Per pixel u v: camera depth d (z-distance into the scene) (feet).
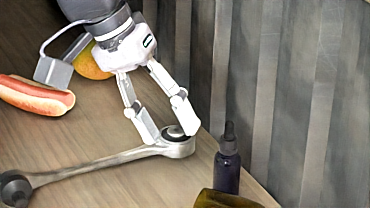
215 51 3.596
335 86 2.938
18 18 4.795
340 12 2.806
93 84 4.137
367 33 2.621
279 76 3.264
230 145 3.199
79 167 3.366
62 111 3.772
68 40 4.564
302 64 2.990
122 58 2.542
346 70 2.859
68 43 4.531
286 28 3.146
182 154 3.529
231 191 3.284
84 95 4.038
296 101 3.077
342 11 2.803
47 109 3.773
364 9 2.703
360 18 2.731
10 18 4.791
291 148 3.178
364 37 2.639
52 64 2.342
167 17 3.949
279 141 3.368
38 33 4.629
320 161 3.100
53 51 4.441
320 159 3.096
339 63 2.888
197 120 2.667
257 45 3.247
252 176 3.529
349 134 2.819
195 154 3.617
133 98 2.702
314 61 2.916
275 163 3.434
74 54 2.425
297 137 3.122
